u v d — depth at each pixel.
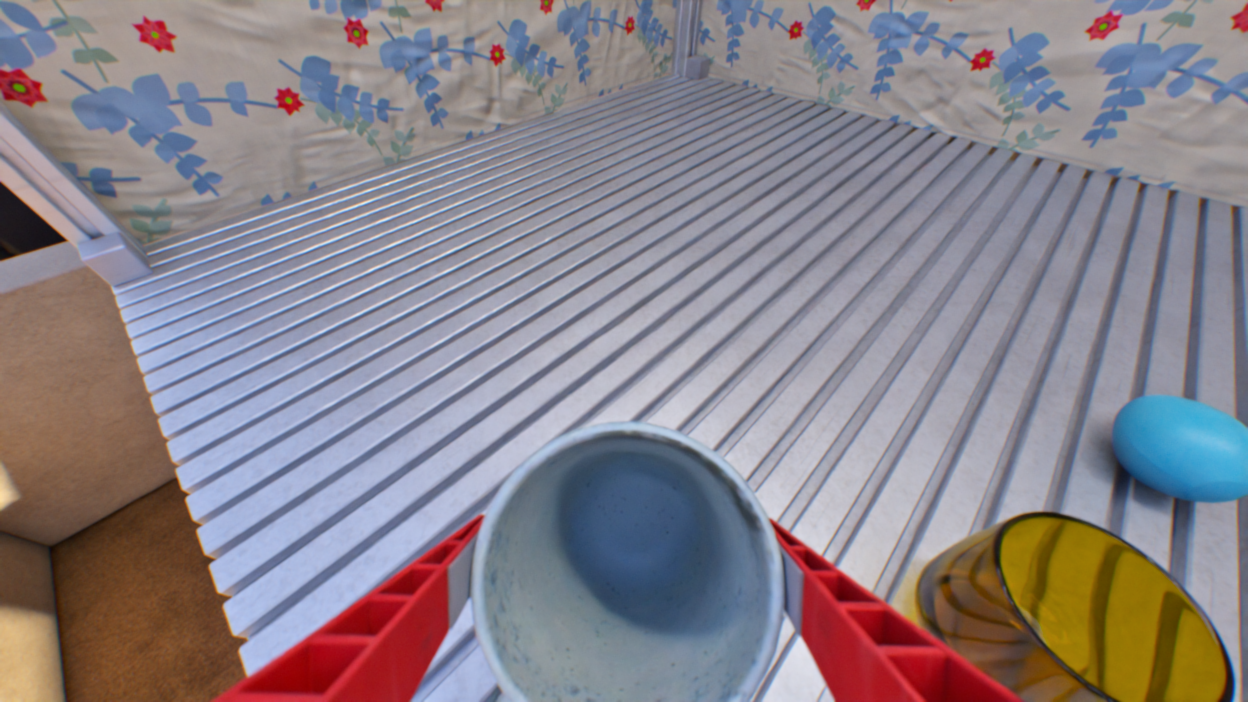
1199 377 0.356
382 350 0.383
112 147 0.441
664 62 0.934
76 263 0.873
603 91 0.856
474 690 0.216
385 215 0.539
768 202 0.559
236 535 0.271
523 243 0.495
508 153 0.677
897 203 0.557
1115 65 0.557
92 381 0.975
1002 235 0.504
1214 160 0.544
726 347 0.382
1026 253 0.478
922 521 0.283
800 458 0.305
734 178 0.625
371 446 0.314
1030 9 0.581
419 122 0.640
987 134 0.680
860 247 0.487
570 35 0.741
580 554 0.197
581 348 0.394
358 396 0.354
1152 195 0.569
